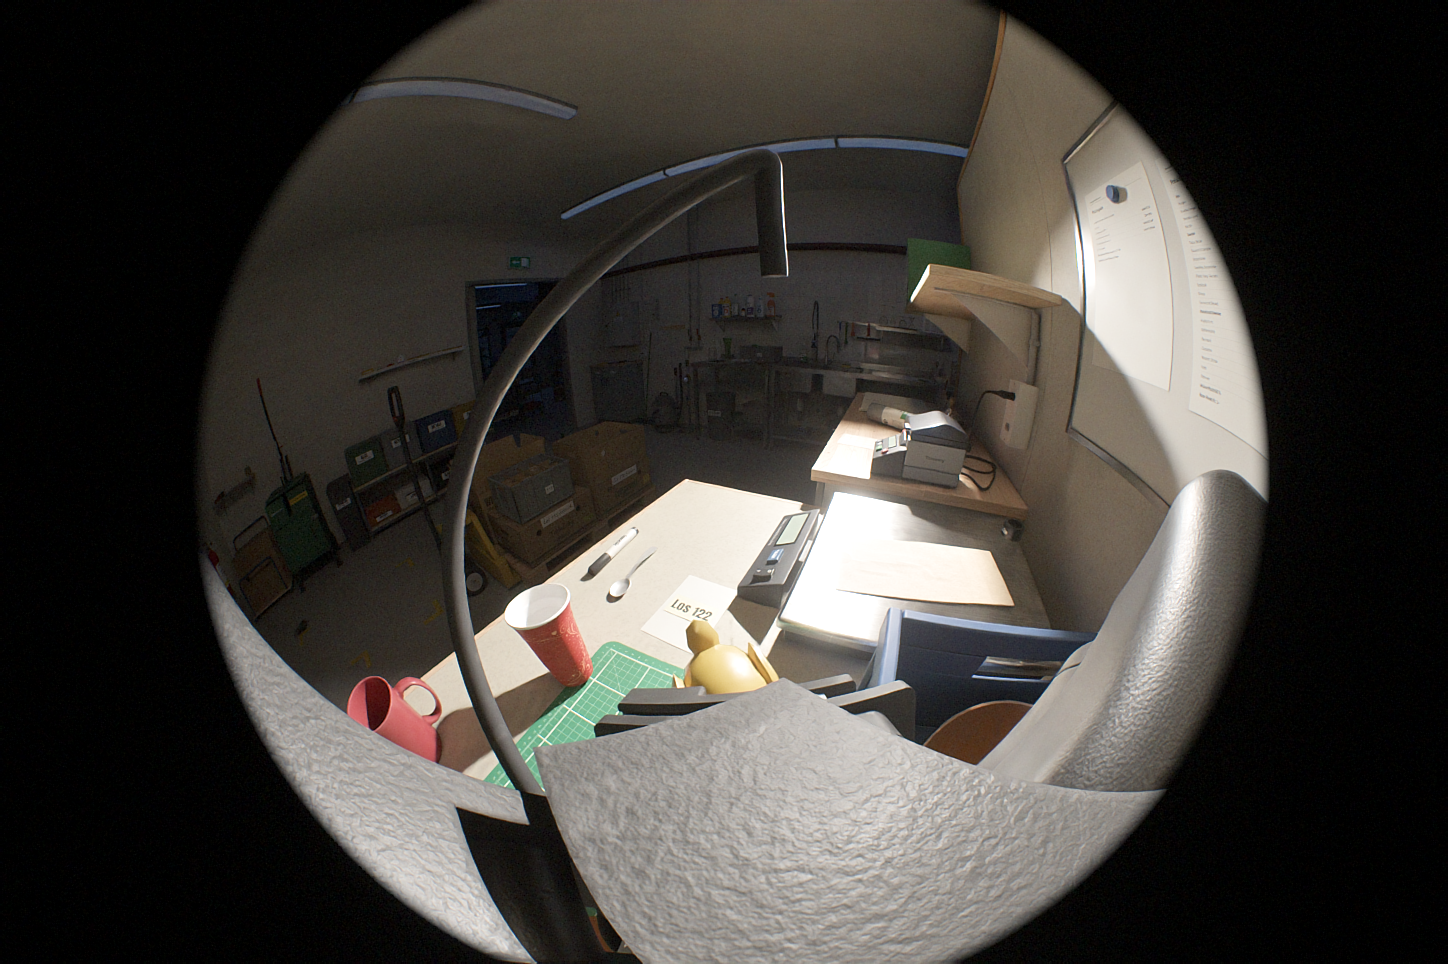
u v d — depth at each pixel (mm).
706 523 654
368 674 752
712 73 895
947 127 1008
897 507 574
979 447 861
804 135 1603
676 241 3588
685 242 3549
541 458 1846
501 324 7131
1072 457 366
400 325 1951
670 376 4418
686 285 3792
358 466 1628
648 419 4531
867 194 2471
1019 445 570
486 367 7117
